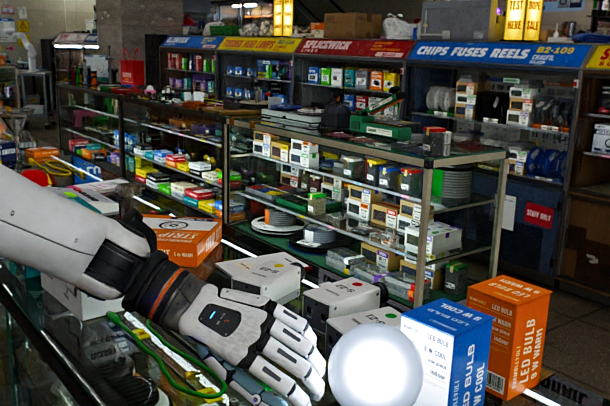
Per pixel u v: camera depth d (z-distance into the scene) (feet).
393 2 47.719
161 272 2.072
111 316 3.070
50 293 3.391
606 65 11.043
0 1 38.045
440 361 2.188
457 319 2.257
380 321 2.778
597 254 11.596
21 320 3.237
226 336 2.020
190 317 2.071
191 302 2.107
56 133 30.096
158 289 2.048
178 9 25.904
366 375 1.933
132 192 5.534
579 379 8.999
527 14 12.734
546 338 10.249
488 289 2.548
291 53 17.912
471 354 2.227
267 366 1.979
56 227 1.840
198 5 43.417
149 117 14.232
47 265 1.886
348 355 1.981
